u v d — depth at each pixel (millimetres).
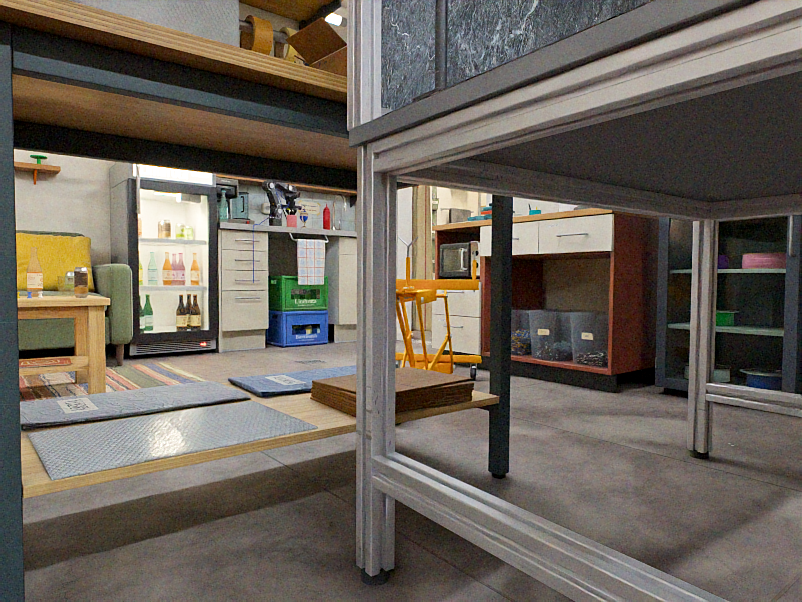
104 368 2371
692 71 475
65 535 1102
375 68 906
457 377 1387
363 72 893
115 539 1086
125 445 965
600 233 2484
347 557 1021
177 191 3547
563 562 597
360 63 892
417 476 819
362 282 922
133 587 918
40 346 2908
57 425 1106
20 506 780
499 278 1403
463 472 1474
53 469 853
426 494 790
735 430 1905
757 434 1856
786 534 1124
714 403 2322
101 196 3806
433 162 813
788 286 2094
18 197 3514
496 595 901
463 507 726
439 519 767
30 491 788
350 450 1658
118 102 1095
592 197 1231
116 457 910
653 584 545
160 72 878
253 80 969
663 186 1295
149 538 1091
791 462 1571
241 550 1045
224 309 3803
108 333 3111
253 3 1518
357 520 949
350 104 920
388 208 909
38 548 1048
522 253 2835
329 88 1008
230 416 1171
